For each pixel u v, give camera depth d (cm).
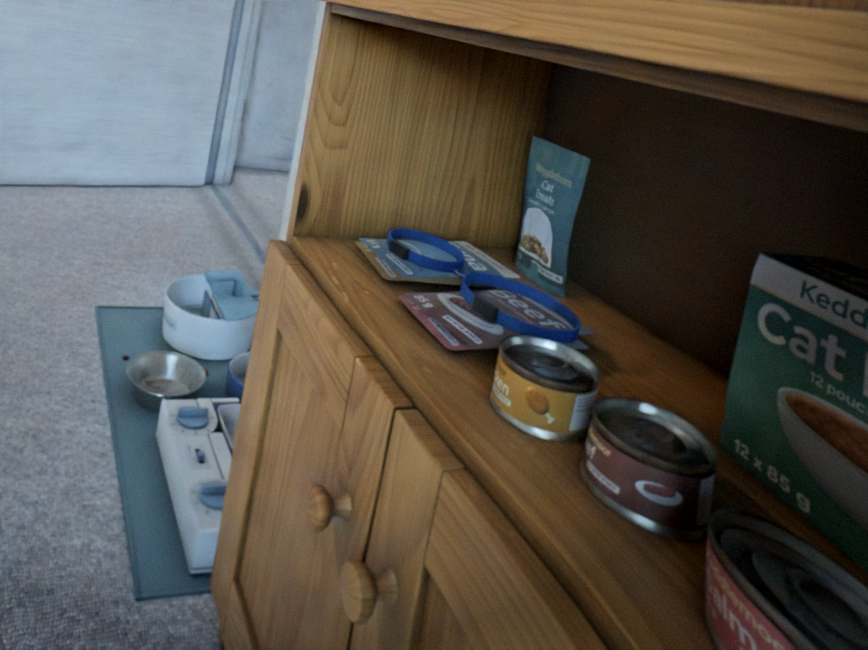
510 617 33.8
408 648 41.1
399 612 42.2
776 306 43.3
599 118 74.5
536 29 39.2
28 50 207.8
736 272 57.3
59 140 214.6
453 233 79.3
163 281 163.5
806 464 40.7
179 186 236.6
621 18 33.7
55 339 131.1
